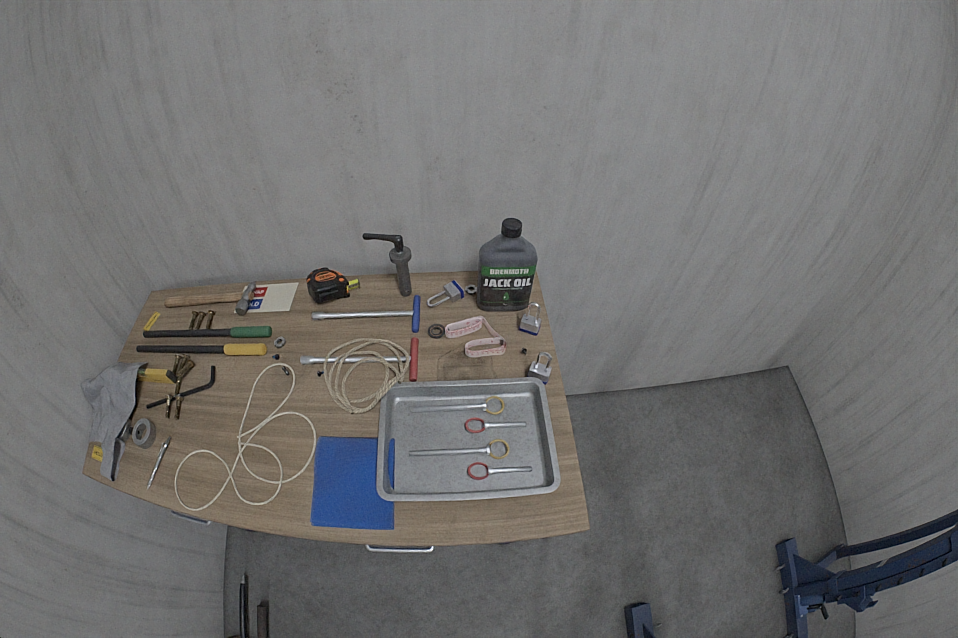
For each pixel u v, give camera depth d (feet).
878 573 1.476
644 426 5.108
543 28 1.682
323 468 1.829
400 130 2.176
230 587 3.119
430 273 2.906
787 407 5.233
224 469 1.757
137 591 1.600
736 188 2.610
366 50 1.708
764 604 3.007
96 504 1.564
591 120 2.191
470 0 1.527
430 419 2.104
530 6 1.567
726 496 4.284
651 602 3.387
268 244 2.778
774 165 2.377
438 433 2.049
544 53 1.815
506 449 2.004
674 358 4.900
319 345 2.410
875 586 1.409
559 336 4.181
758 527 3.874
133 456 1.647
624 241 3.091
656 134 2.259
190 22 1.201
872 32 0.974
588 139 2.309
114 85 1.260
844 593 1.874
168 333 2.299
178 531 2.660
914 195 2.274
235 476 1.743
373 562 3.738
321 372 2.244
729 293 3.791
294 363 2.302
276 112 1.911
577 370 4.862
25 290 1.078
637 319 4.045
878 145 1.910
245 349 2.252
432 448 1.988
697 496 4.334
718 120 2.115
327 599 3.322
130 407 1.822
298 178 2.345
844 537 3.329
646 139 2.296
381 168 2.387
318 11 1.442
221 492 1.659
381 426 1.934
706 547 3.808
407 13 1.557
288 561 3.566
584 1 1.526
